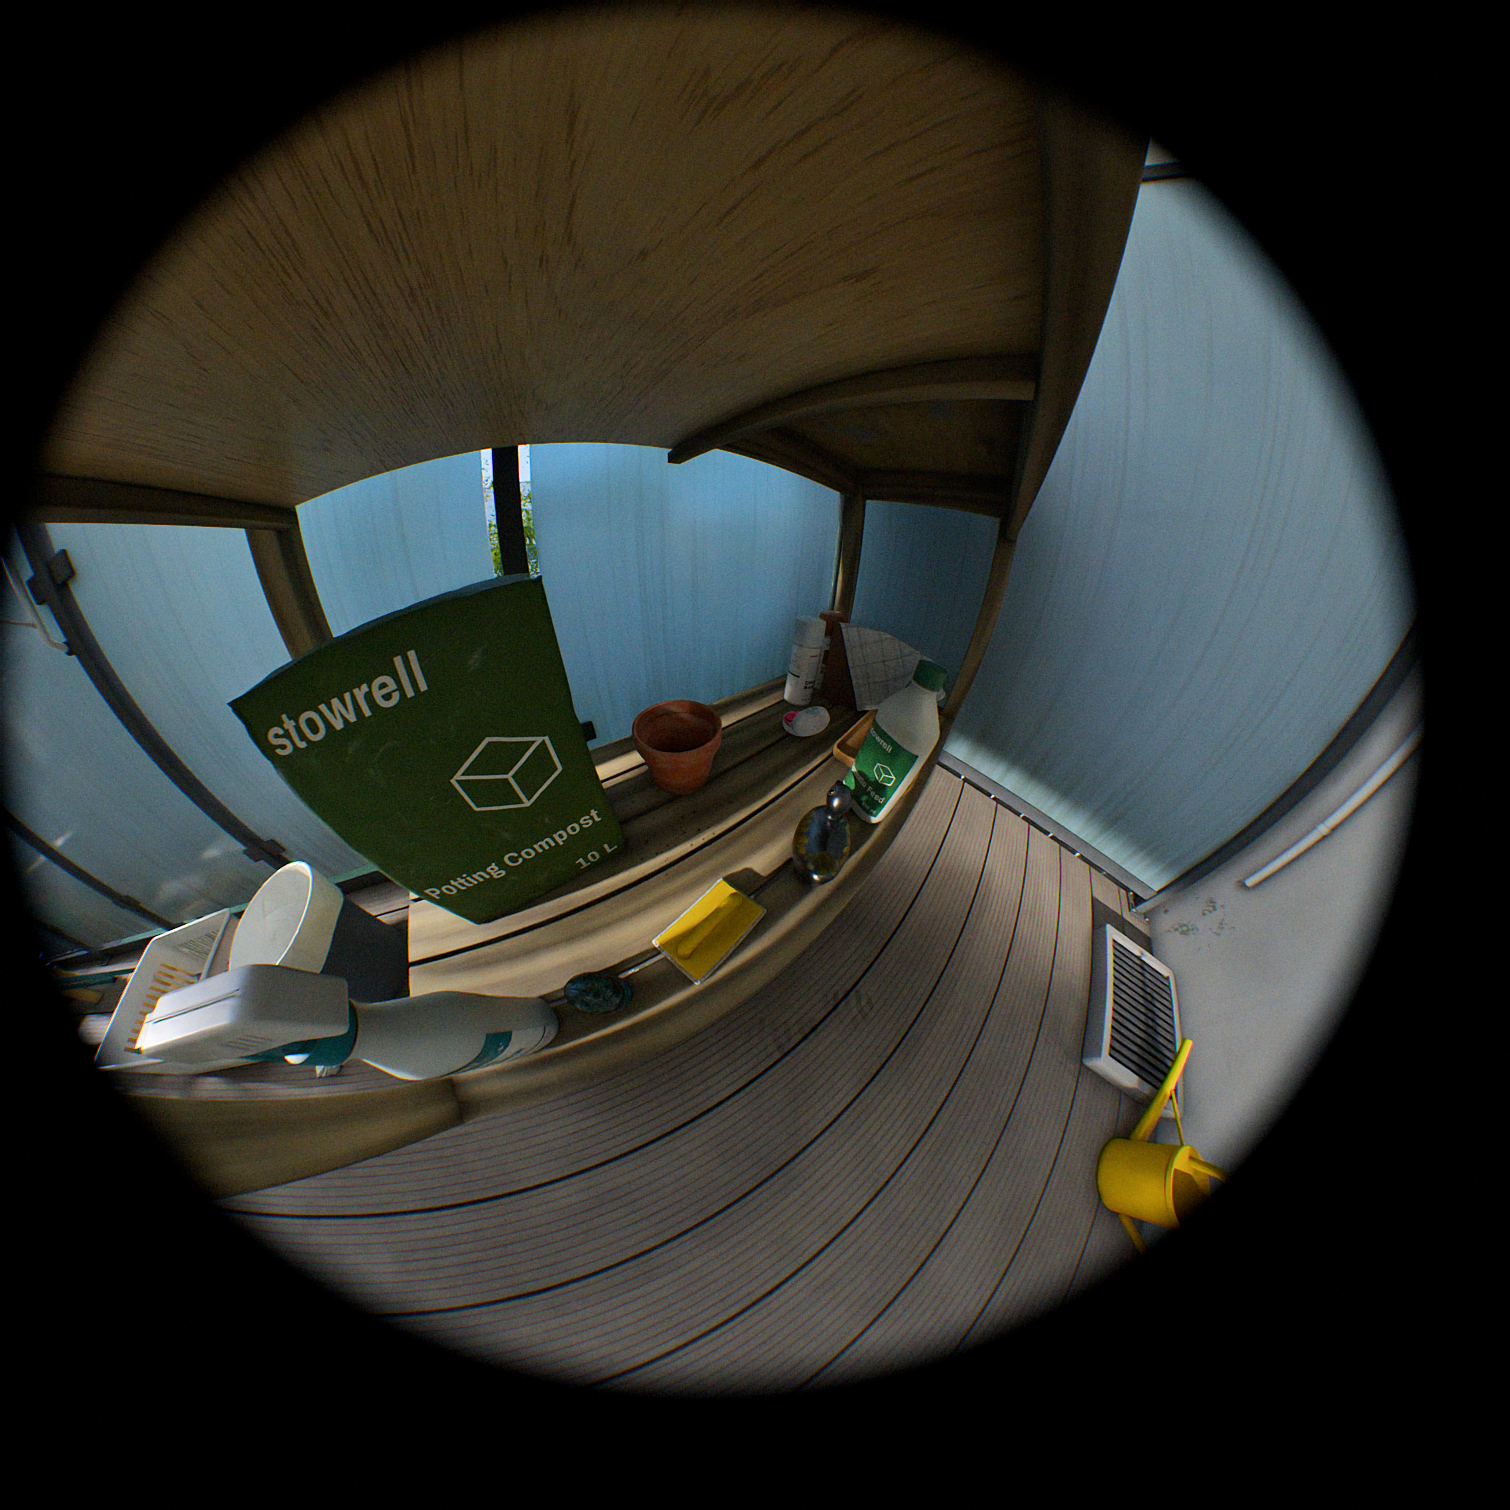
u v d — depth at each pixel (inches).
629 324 2.26
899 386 2.93
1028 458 2.79
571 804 8.48
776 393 5.21
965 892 13.50
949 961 9.21
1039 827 16.84
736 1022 8.99
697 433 8.84
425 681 4.21
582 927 8.16
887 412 8.37
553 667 6.50
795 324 2.21
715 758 17.83
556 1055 3.27
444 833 5.20
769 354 3.36
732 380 4.69
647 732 15.55
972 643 17.22
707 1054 7.12
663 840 12.51
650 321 2.25
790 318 2.07
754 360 3.67
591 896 9.52
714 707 23.05
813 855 9.58
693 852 12.34
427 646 4.09
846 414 9.94
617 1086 4.77
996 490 10.57
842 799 10.32
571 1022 4.54
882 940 12.46
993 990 5.73
